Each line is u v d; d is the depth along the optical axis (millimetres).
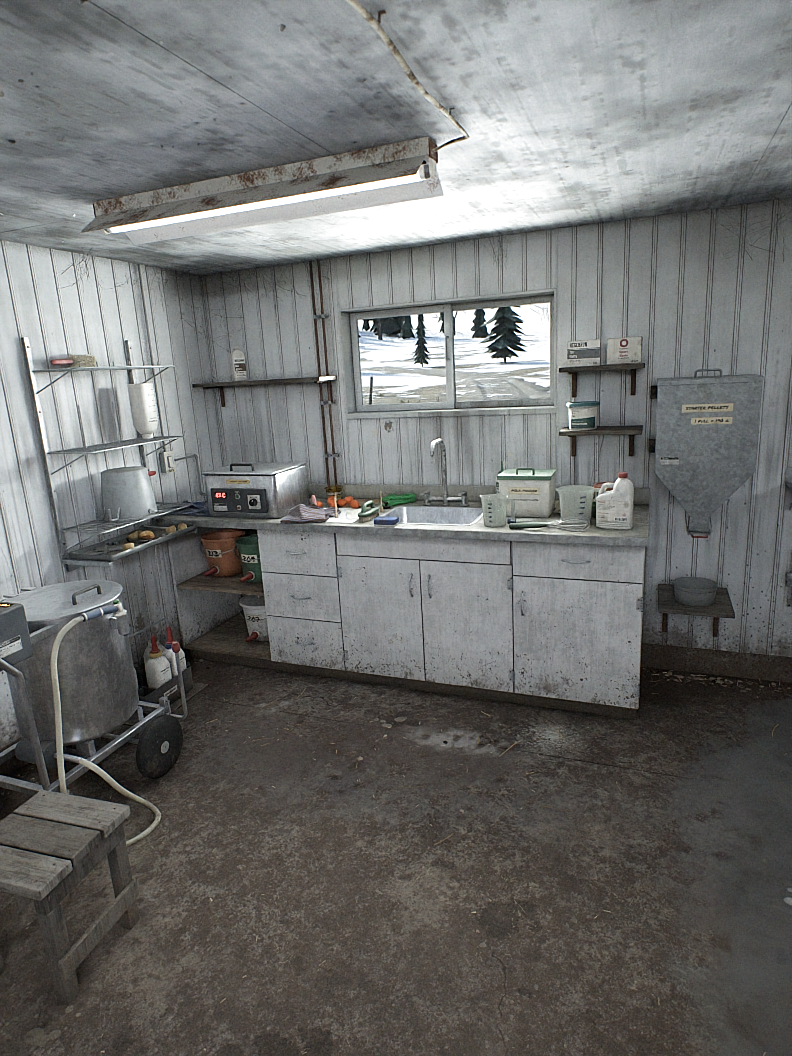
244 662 3738
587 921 1914
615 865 2118
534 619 2946
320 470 3888
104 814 1900
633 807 2386
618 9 1170
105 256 3140
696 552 3216
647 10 1180
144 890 2127
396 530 3063
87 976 1828
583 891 2022
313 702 3282
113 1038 1650
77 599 2473
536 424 3355
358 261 3492
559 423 3312
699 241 2898
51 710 2400
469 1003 1688
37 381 2862
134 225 2191
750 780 2497
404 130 1706
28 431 2829
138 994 1765
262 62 1293
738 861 2106
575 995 1693
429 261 3354
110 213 2189
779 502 3030
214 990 1764
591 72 1422
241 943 1906
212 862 2233
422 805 2462
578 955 1806
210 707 3291
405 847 2251
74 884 1757
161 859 2261
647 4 1159
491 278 3262
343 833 2337
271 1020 1673
